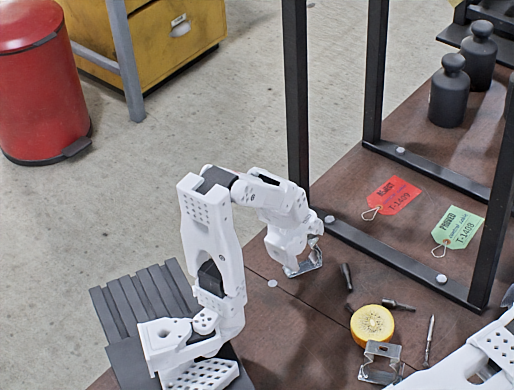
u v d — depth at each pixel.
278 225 0.909
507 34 1.404
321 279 1.018
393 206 1.108
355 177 1.157
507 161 0.787
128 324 0.929
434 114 1.224
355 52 2.707
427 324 0.957
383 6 1.022
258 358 0.933
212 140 2.392
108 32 2.373
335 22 2.857
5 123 2.239
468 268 1.019
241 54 2.730
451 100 1.189
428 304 0.979
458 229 1.070
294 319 0.973
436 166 1.148
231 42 2.790
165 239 2.098
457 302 0.973
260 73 2.640
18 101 2.168
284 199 0.824
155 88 2.591
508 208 0.834
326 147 2.343
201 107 2.517
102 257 2.061
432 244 1.053
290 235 0.914
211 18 2.609
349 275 1.012
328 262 1.039
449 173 1.136
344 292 1.000
